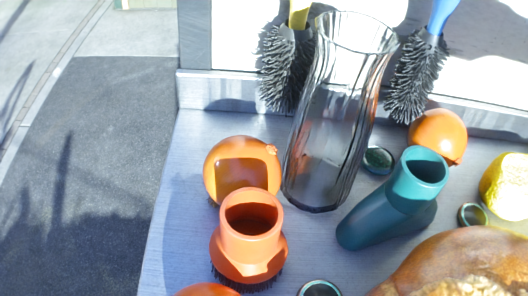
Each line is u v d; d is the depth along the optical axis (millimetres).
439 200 427
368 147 458
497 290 213
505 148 502
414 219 348
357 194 423
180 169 423
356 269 363
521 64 411
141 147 1563
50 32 2116
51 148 1510
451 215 415
